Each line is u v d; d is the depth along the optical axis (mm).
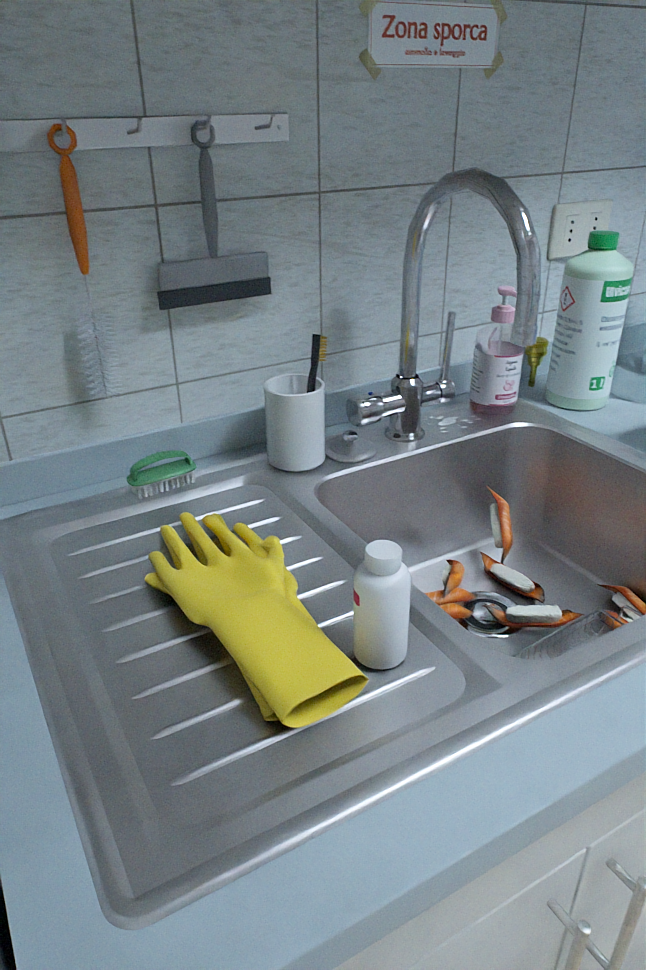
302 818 435
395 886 400
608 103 987
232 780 469
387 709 522
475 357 966
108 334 774
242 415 891
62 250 716
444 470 928
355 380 970
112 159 704
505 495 1004
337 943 383
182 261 753
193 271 760
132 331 786
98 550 714
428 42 816
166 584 624
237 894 398
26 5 618
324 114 792
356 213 864
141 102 695
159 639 594
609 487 887
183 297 771
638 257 1152
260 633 545
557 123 958
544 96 929
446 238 946
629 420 972
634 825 629
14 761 481
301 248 846
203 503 795
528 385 1092
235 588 622
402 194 884
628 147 1041
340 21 758
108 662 570
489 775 465
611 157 1032
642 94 1012
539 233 1024
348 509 870
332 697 523
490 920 555
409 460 891
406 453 887
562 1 883
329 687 498
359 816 440
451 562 950
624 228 1108
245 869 408
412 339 862
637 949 809
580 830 570
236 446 906
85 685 539
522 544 1010
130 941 376
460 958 556
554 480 965
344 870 409
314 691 494
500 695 524
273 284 848
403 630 543
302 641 541
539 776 464
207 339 835
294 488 810
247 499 802
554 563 968
